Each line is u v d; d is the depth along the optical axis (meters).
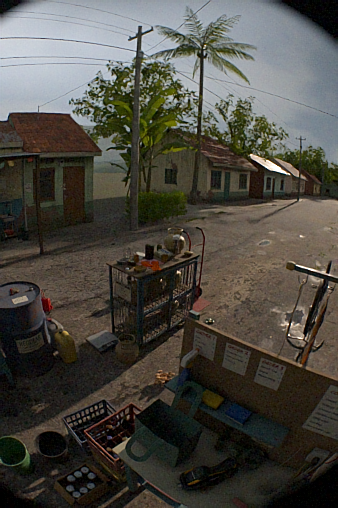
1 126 7.027
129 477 1.016
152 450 0.743
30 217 7.540
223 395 0.938
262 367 0.785
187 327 1.013
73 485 1.123
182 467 0.819
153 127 8.684
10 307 1.971
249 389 0.838
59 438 1.447
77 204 8.788
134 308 2.608
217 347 0.920
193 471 0.708
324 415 0.599
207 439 0.977
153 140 9.455
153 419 1.045
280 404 0.740
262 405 0.801
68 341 2.448
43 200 7.789
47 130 7.734
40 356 2.226
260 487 0.635
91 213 9.234
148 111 8.743
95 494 1.035
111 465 1.131
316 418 0.624
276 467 0.727
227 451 0.887
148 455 0.733
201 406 0.898
